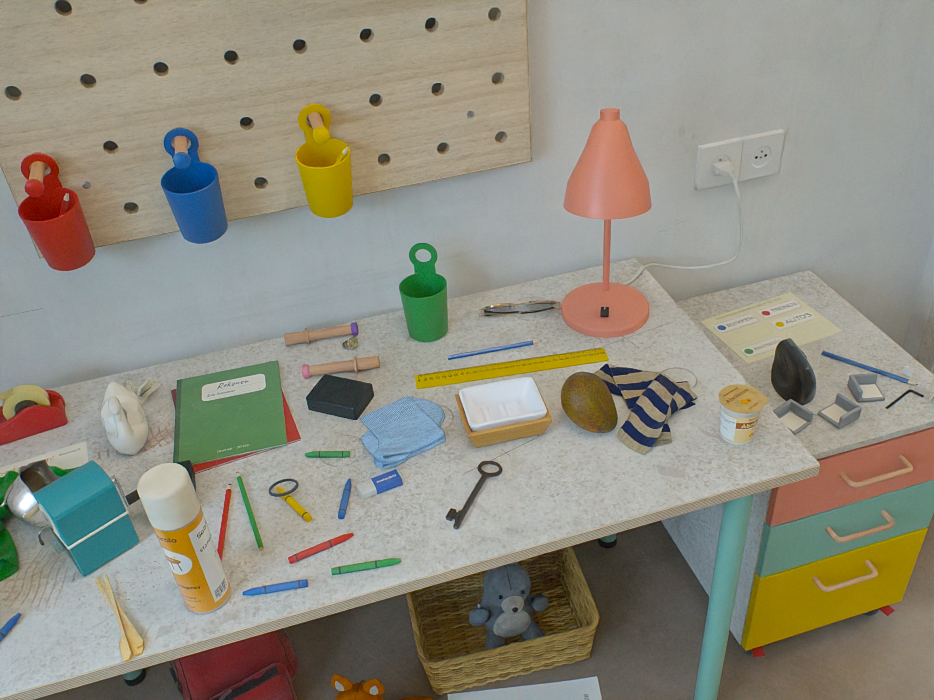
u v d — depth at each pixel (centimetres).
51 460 131.3
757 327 165.5
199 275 143.9
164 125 124.5
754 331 164.6
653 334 145.5
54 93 118.0
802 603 164.0
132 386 143.7
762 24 147.1
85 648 104.5
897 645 174.4
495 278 161.1
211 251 142.1
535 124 145.7
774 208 170.5
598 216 123.2
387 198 145.7
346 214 145.2
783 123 159.7
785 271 180.8
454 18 127.5
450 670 166.7
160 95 122.0
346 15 123.0
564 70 141.7
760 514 148.8
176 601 109.0
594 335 146.0
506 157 142.8
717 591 141.6
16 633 106.9
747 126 157.9
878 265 187.6
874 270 188.1
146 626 106.4
